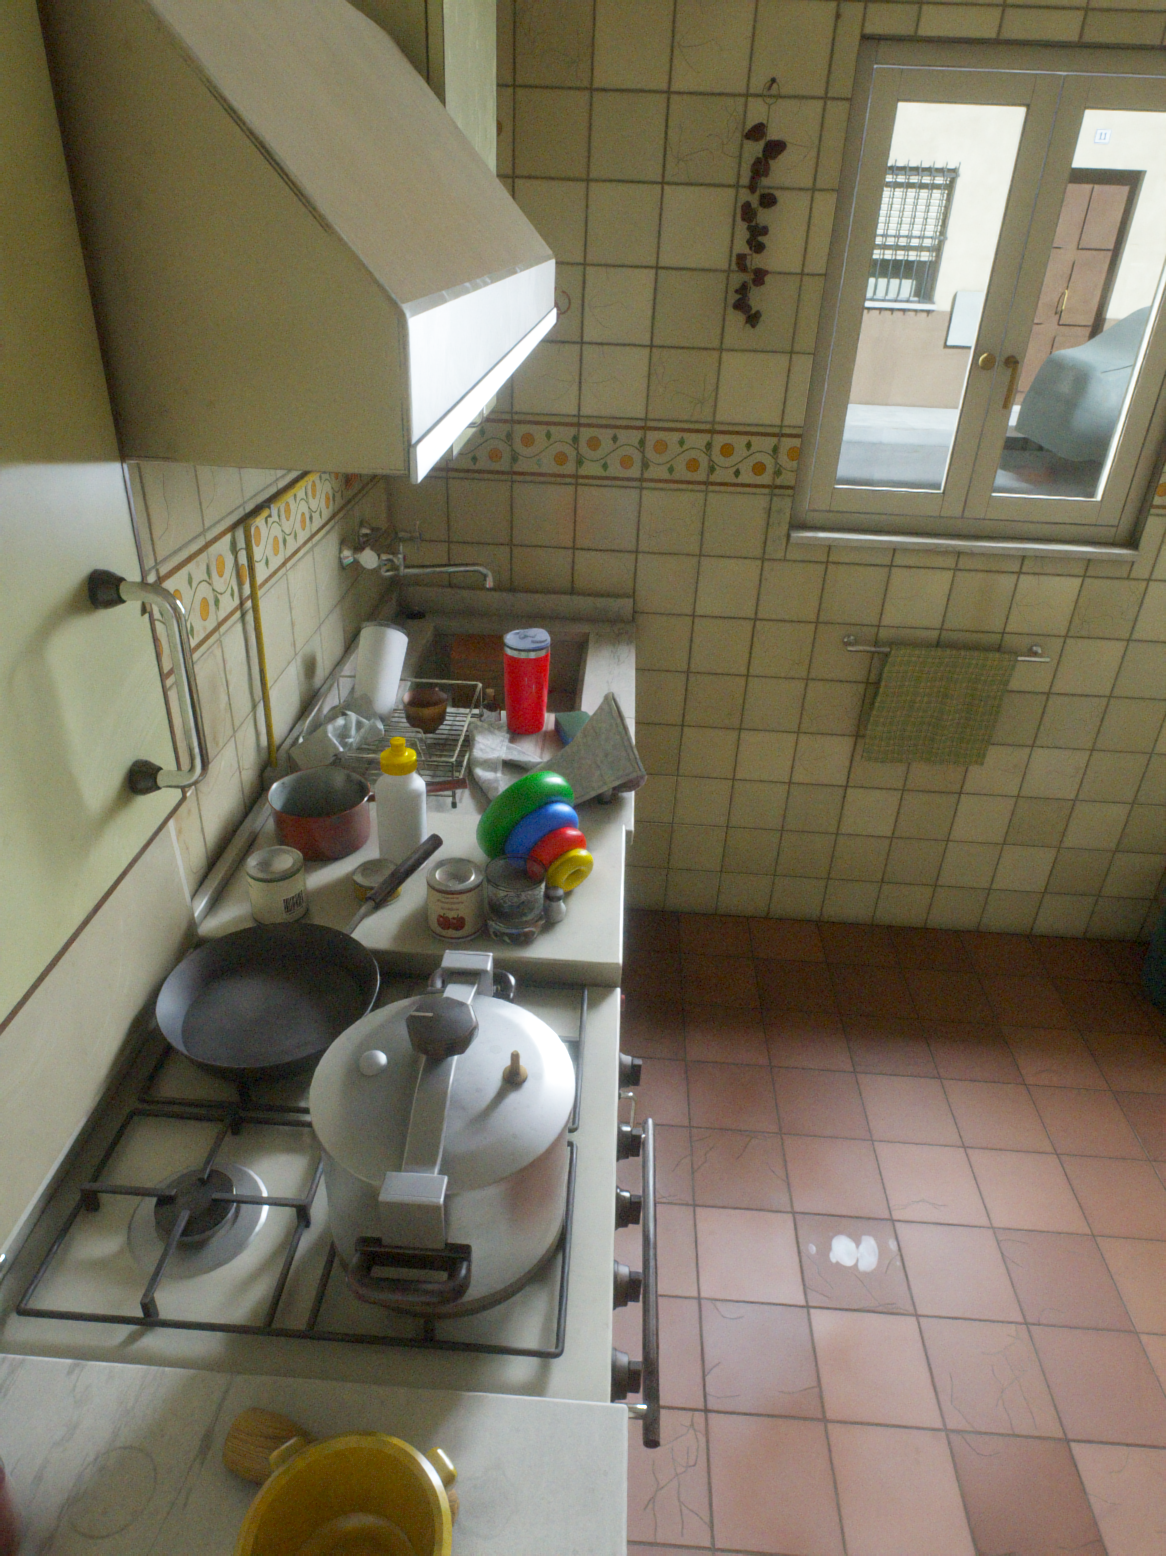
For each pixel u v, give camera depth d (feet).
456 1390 2.759
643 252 6.684
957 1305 6.036
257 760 5.131
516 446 7.358
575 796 5.349
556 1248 3.151
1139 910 9.075
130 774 1.569
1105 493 7.395
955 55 6.161
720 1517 4.996
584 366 7.057
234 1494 2.457
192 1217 3.100
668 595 7.855
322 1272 3.003
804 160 6.374
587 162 6.451
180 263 1.395
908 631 7.888
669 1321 5.878
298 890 4.280
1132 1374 5.708
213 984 3.967
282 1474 2.212
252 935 4.083
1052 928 9.227
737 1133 7.118
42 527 1.292
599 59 6.173
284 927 4.116
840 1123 7.233
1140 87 6.183
